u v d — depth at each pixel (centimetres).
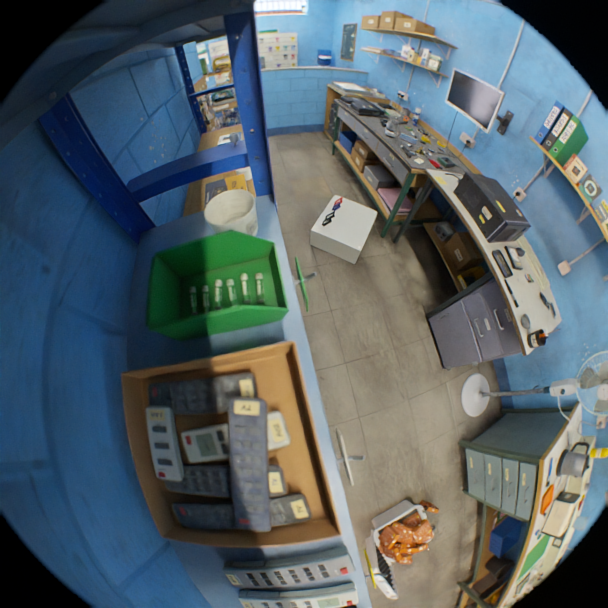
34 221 9.5
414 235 181.6
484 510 74.0
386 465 113.8
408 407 128.3
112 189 22.4
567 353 59.4
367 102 141.0
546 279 71.7
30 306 9.9
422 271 167.1
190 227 33.6
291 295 28.8
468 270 128.3
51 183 10.9
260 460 18.2
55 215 13.1
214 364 23.9
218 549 15.2
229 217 33.1
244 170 56.0
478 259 121.5
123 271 30.2
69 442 10.8
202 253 25.7
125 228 28.5
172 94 43.9
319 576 12.2
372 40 109.9
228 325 24.5
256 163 29.1
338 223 158.7
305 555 15.2
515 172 74.2
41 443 6.7
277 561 14.4
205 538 14.2
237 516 15.5
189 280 29.4
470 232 85.4
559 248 59.6
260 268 30.0
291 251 172.3
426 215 164.2
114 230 27.5
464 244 124.2
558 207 51.0
